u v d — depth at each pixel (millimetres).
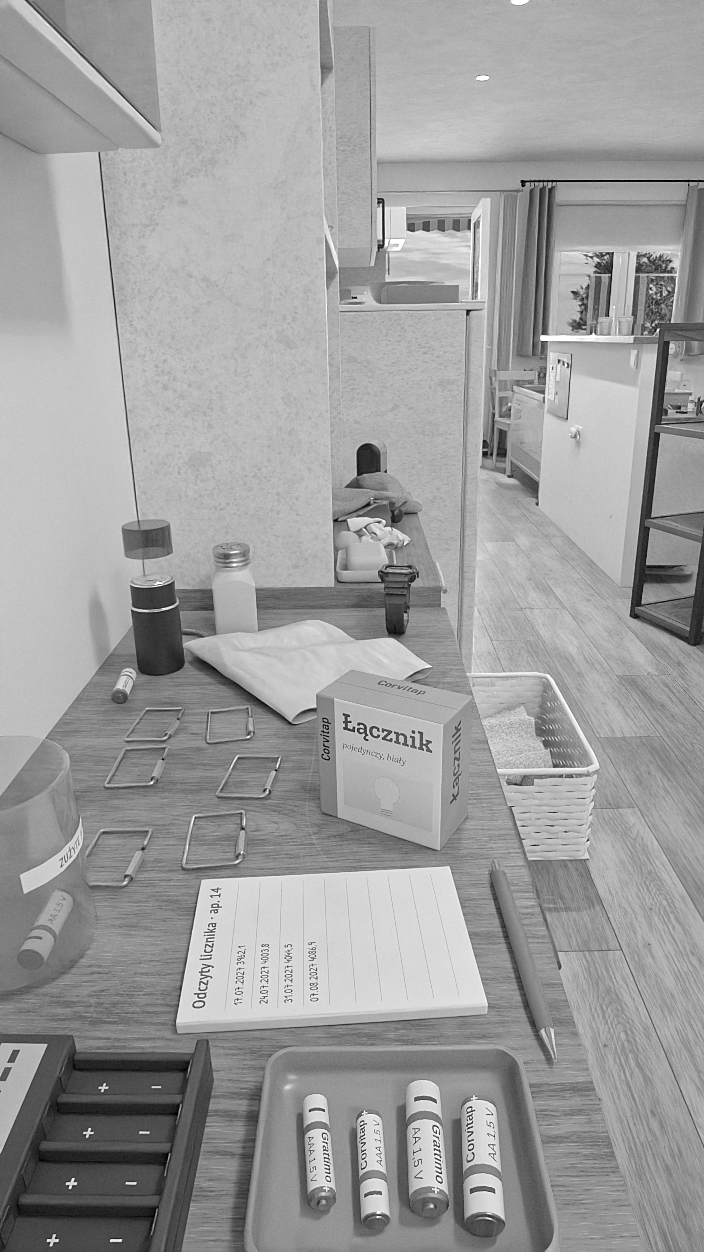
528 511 5410
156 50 753
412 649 809
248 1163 305
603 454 4003
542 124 5822
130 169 790
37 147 607
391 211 3300
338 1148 307
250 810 539
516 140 6313
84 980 396
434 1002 371
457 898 440
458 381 2236
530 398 5800
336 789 521
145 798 555
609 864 1816
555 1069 343
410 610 923
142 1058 328
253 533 925
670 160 7057
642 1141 1179
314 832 514
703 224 7109
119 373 857
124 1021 371
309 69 758
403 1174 297
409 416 2271
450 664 771
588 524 4296
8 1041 327
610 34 4021
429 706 483
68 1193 280
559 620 3362
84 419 747
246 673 712
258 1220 277
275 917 428
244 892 448
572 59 4405
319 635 835
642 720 2486
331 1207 285
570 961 1535
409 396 2252
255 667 718
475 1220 269
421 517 2376
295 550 932
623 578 3772
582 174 7137
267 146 783
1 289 572
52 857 378
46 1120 298
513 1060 329
